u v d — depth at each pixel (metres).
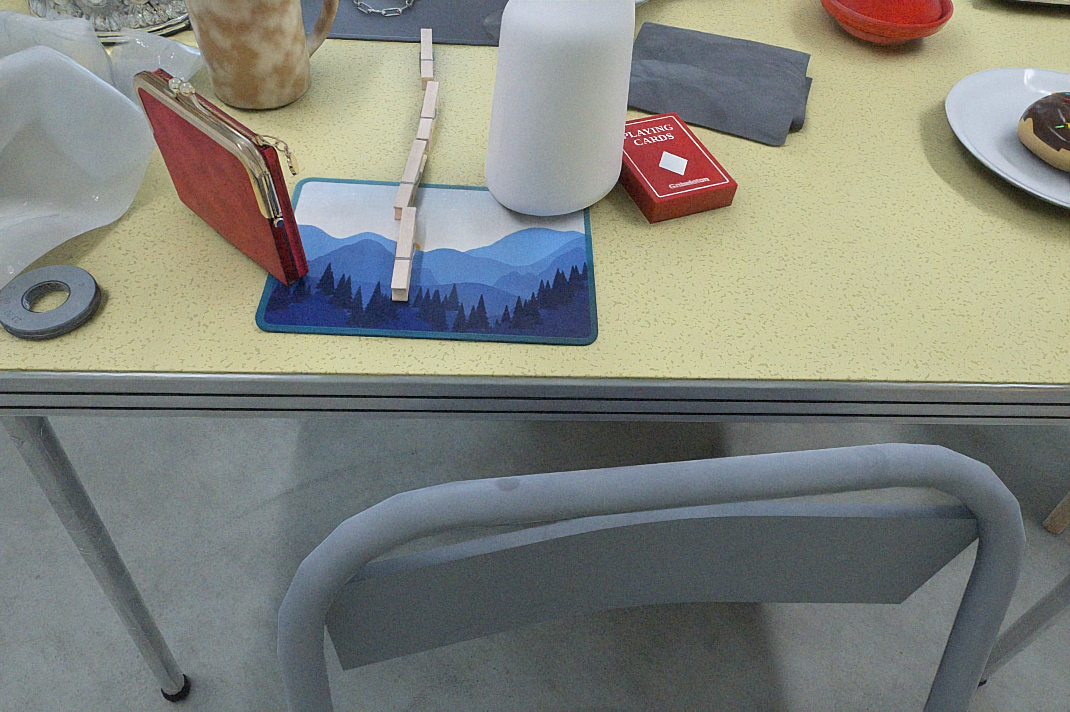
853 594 0.490
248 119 0.571
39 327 0.424
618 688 1.053
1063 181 0.579
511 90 0.455
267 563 1.132
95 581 1.099
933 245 0.532
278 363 0.430
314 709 0.383
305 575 0.349
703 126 0.605
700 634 1.108
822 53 0.691
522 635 1.090
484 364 0.439
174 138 0.443
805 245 0.523
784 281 0.499
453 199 0.526
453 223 0.510
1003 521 0.398
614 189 0.548
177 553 1.133
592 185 0.499
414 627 0.430
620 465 1.280
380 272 0.477
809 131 0.611
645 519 0.397
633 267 0.498
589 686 1.052
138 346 0.431
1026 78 0.653
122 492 1.189
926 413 0.474
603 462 1.281
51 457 0.602
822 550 0.438
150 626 0.855
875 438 1.350
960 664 0.453
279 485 1.214
